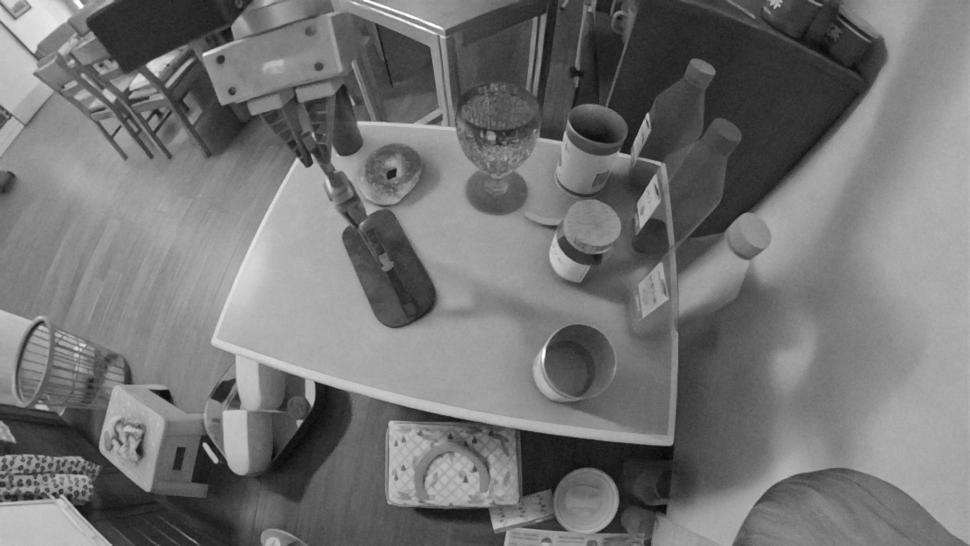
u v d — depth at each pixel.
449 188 0.466
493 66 1.563
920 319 0.229
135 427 0.636
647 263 0.419
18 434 0.459
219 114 1.514
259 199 1.236
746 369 0.599
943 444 0.163
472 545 0.768
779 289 0.537
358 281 0.410
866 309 0.323
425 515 0.804
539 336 0.383
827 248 0.418
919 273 0.237
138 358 0.951
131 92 1.132
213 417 0.840
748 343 0.610
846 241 0.375
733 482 0.534
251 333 0.381
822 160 0.429
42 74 0.704
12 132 2.200
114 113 1.072
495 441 0.783
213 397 0.845
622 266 0.418
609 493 0.804
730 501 0.521
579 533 0.749
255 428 0.787
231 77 0.169
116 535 0.425
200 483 0.792
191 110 1.570
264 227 0.446
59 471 0.406
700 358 0.797
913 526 0.123
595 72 0.663
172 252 1.143
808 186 0.469
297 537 0.756
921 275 0.233
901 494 0.152
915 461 0.191
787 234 0.528
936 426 0.178
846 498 0.182
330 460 0.858
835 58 0.302
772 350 0.530
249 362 0.825
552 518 0.797
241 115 1.408
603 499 0.807
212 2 0.078
